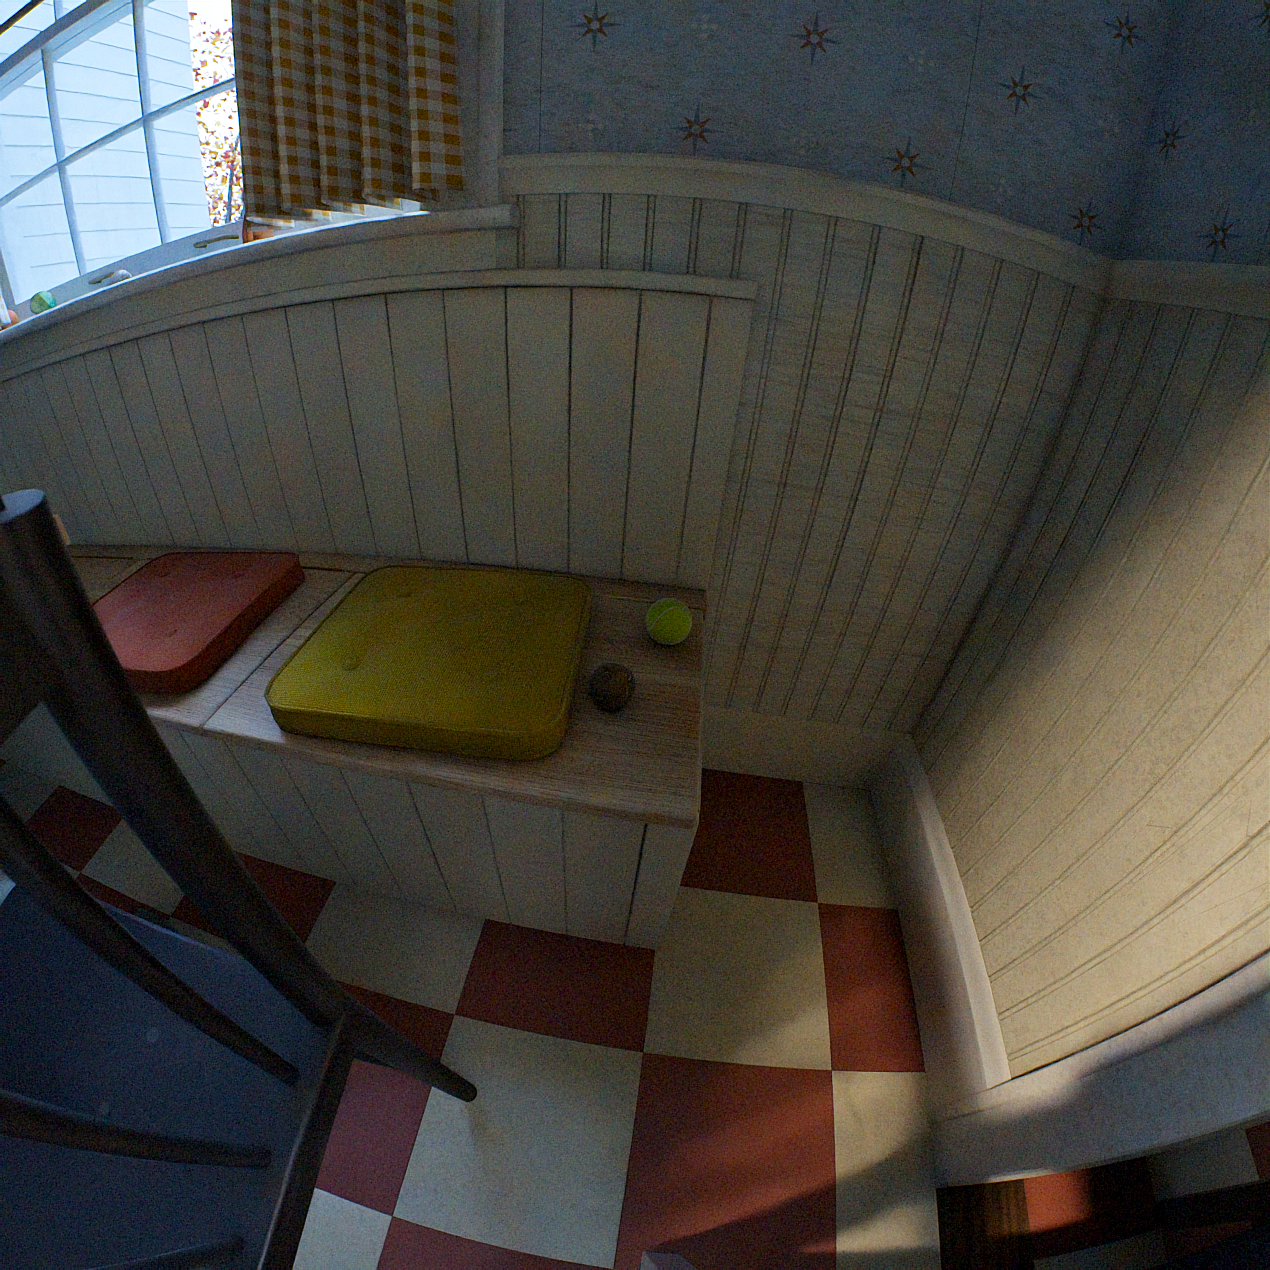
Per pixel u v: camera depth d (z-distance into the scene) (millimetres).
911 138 399
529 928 853
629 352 624
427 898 769
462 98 426
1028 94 322
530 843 601
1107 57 256
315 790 614
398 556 892
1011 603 693
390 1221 498
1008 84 322
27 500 89
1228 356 289
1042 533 622
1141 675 433
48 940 332
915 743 962
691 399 653
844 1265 465
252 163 401
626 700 596
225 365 682
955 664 847
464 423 719
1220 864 305
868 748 1037
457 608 678
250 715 572
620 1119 629
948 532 714
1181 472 372
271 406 726
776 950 835
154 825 155
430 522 838
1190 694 365
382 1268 450
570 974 795
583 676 658
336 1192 514
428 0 295
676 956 826
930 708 920
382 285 580
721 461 702
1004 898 613
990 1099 498
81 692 115
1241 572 308
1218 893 299
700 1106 644
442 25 323
